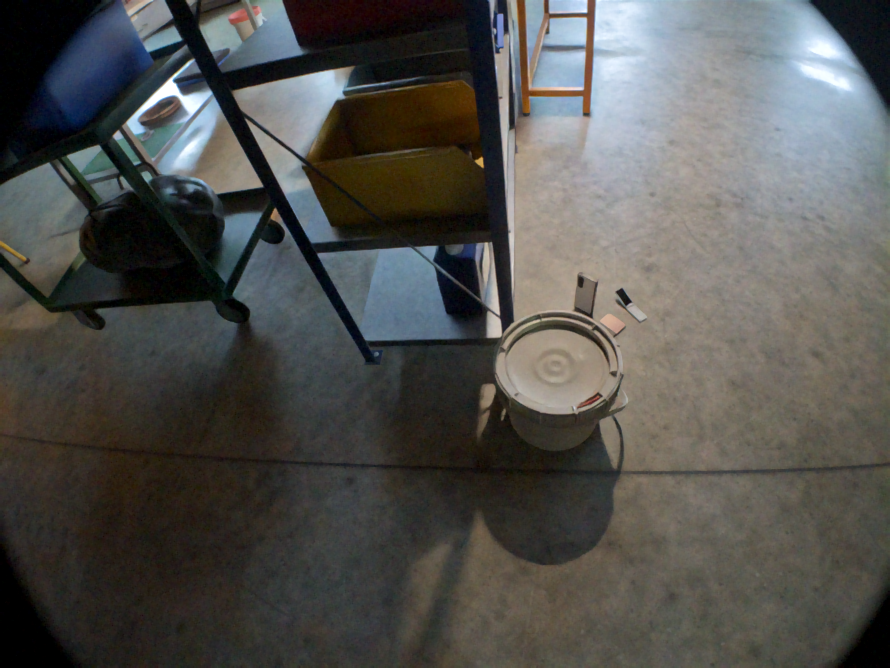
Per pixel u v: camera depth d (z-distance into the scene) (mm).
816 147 1725
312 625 1007
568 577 988
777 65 2191
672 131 1913
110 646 1017
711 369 1224
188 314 1713
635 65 2340
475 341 1283
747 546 952
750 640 841
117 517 1244
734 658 829
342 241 991
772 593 884
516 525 1074
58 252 2242
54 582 1139
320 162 879
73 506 1287
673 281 1424
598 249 1557
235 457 1306
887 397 1074
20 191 3043
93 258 1466
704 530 991
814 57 2237
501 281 1053
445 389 1327
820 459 1027
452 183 905
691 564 955
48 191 2829
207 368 1530
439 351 1411
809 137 1771
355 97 1042
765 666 804
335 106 1046
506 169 1047
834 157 1673
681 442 1122
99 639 1030
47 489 1339
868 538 894
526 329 1100
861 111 1865
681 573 949
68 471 1370
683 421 1153
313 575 1076
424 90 1021
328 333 1531
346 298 1615
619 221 1622
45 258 2241
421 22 639
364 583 1048
